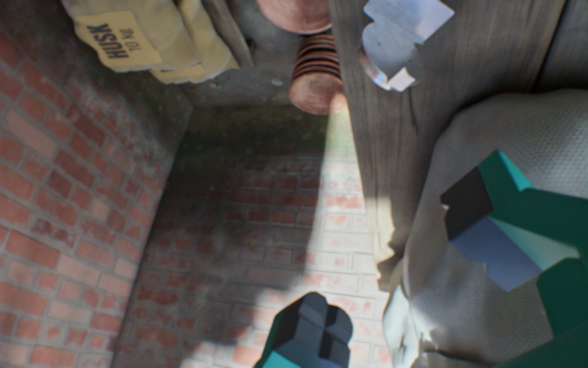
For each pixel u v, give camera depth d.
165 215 1.832
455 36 0.267
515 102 0.272
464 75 0.301
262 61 1.733
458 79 0.306
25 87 1.111
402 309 0.655
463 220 0.060
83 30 1.111
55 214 1.258
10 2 1.008
